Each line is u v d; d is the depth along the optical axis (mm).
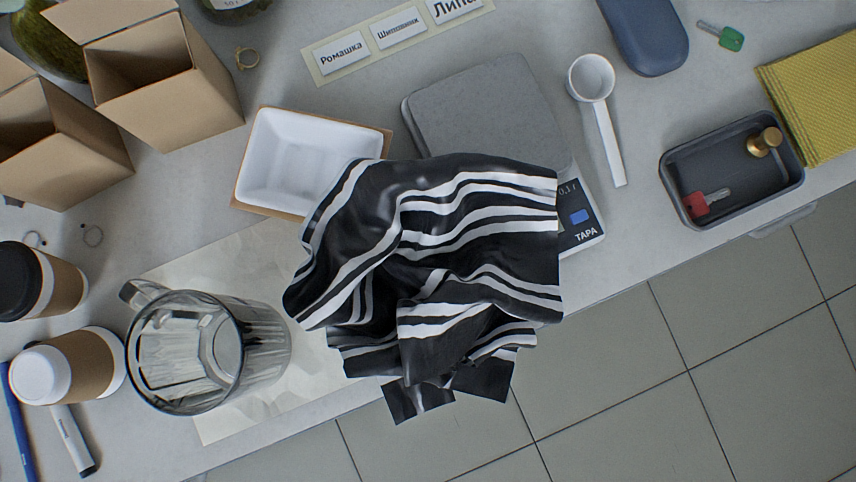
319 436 1416
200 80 470
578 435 1412
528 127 538
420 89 543
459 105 541
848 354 1430
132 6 436
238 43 592
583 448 1408
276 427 545
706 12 594
